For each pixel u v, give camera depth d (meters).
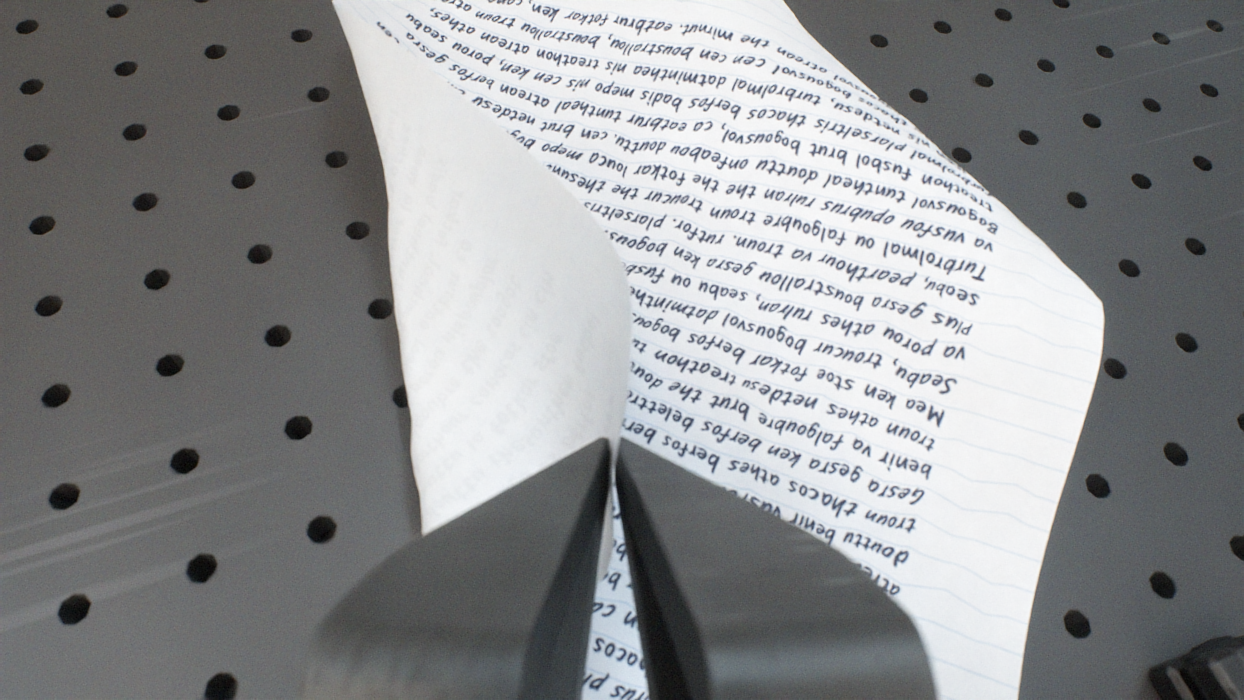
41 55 0.232
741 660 0.069
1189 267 0.230
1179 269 0.229
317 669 0.069
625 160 0.219
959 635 0.174
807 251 0.200
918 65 0.260
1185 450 0.202
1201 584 0.186
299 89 0.234
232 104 0.229
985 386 0.185
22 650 0.159
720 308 0.203
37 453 0.178
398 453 0.185
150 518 0.174
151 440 0.182
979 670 0.172
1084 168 0.245
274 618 0.166
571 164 0.222
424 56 0.225
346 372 0.193
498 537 0.094
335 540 0.175
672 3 0.225
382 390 0.192
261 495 0.178
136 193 0.212
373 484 0.181
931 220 0.194
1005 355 0.185
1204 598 0.184
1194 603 0.184
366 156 0.224
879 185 0.199
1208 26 0.286
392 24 0.221
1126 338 0.216
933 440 0.187
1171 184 0.245
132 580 0.167
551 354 0.159
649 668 0.112
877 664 0.068
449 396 0.170
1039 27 0.274
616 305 0.138
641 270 0.209
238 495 0.177
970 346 0.187
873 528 0.184
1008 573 0.179
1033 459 0.182
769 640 0.070
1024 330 0.184
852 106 0.208
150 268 0.202
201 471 0.179
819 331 0.197
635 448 0.134
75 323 0.193
